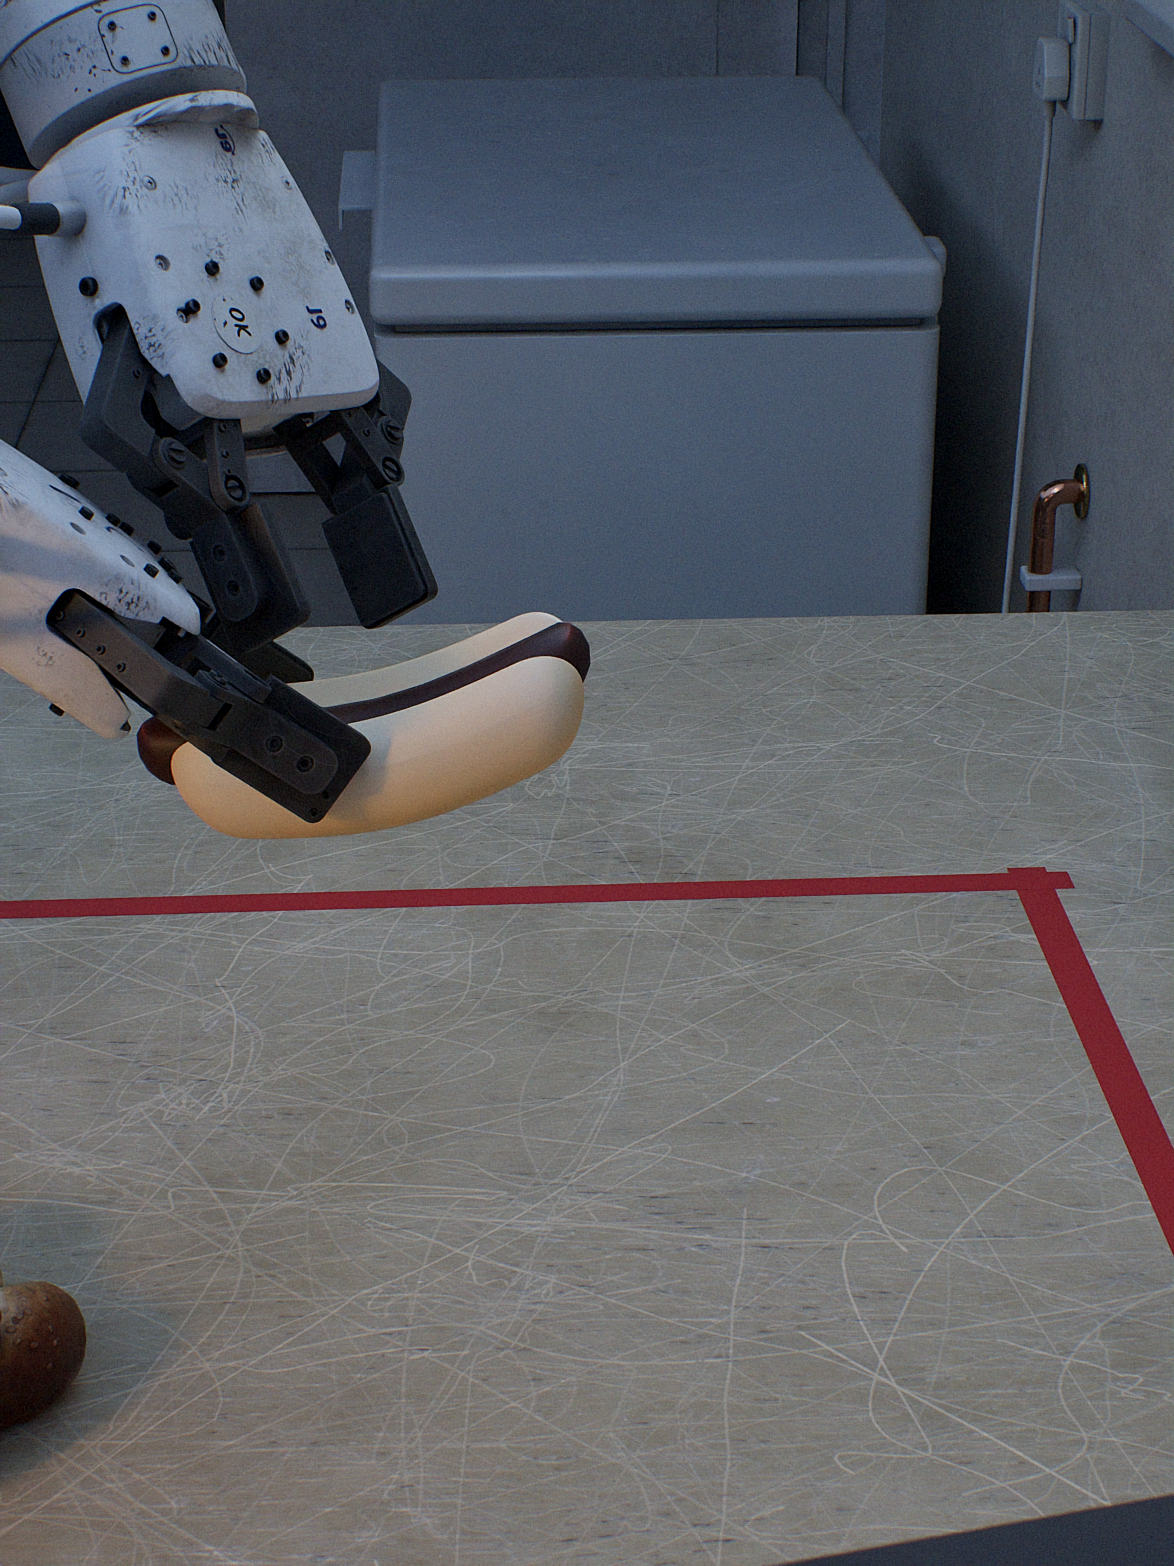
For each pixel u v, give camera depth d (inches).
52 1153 49.51
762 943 56.46
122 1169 49.05
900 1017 53.80
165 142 38.08
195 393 37.14
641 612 112.88
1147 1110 50.78
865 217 114.21
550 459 110.31
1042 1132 50.13
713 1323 45.02
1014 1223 47.56
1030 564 105.17
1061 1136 50.01
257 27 178.17
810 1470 41.75
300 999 54.42
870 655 69.92
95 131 37.92
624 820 61.51
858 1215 47.77
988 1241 47.08
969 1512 40.90
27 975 55.27
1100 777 63.51
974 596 126.26
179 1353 44.31
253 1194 48.35
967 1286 45.93
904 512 111.84
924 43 135.96
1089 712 66.77
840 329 109.36
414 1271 46.31
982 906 57.89
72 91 37.98
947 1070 52.04
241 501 37.48
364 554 39.82
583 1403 43.18
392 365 108.62
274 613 37.53
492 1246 46.95
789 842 60.55
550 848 60.28
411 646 70.44
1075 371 105.51
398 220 113.76
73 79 37.97
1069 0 101.52
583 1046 52.82
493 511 111.00
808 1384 43.61
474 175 120.79
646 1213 47.83
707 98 135.07
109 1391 43.45
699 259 108.30
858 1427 42.66
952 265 129.89
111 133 37.65
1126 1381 43.68
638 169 121.80
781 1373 43.86
